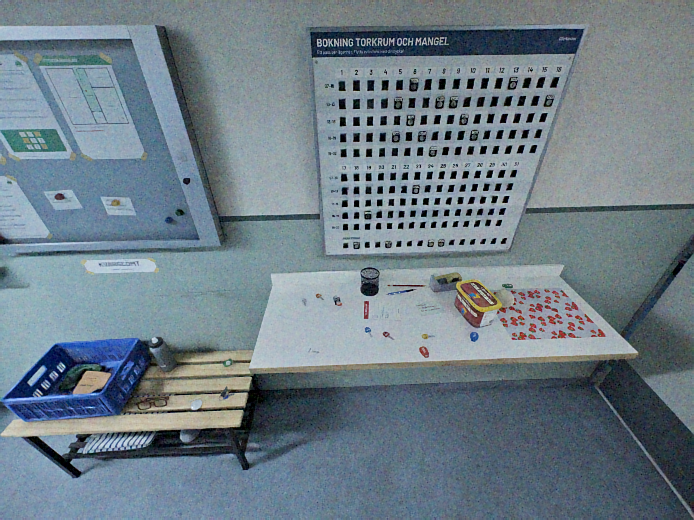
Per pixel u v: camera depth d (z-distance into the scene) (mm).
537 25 834
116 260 1267
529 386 1894
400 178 1069
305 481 1482
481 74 898
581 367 1822
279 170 1081
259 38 865
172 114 917
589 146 1075
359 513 1375
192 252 1260
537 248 1316
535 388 1884
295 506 1399
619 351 1029
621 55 923
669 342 1434
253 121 987
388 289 1320
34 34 798
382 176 1104
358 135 1021
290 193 1131
